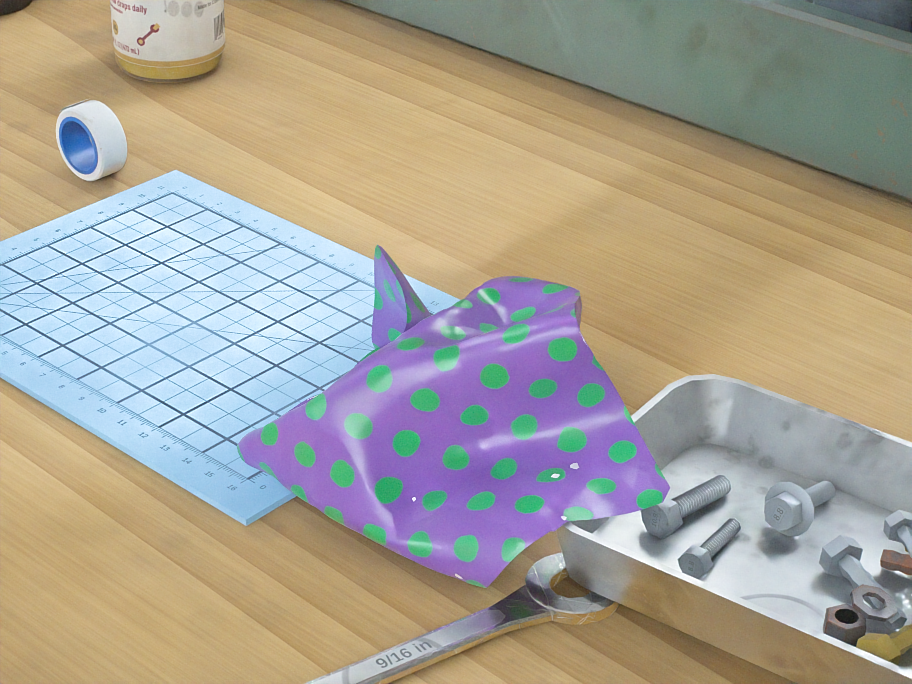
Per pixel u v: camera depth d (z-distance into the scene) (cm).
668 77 97.6
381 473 64.1
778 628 57.2
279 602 62.6
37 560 64.3
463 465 64.5
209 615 62.0
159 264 82.6
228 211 87.2
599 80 100.9
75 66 102.9
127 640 60.7
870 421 73.3
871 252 85.9
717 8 93.7
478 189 90.6
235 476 68.5
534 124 97.6
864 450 66.4
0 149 93.3
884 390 75.4
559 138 96.1
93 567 64.0
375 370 63.9
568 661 60.4
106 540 65.4
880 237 87.2
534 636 61.4
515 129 96.9
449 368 63.2
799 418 67.6
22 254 83.1
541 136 96.3
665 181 91.9
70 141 90.7
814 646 56.6
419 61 104.8
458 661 60.2
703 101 96.6
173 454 69.6
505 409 64.0
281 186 90.4
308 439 65.0
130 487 68.2
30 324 77.7
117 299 79.7
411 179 91.4
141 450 69.8
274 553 65.0
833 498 66.7
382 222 87.3
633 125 97.8
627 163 93.7
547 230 87.0
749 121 95.1
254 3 112.2
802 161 93.9
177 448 70.0
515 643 61.1
